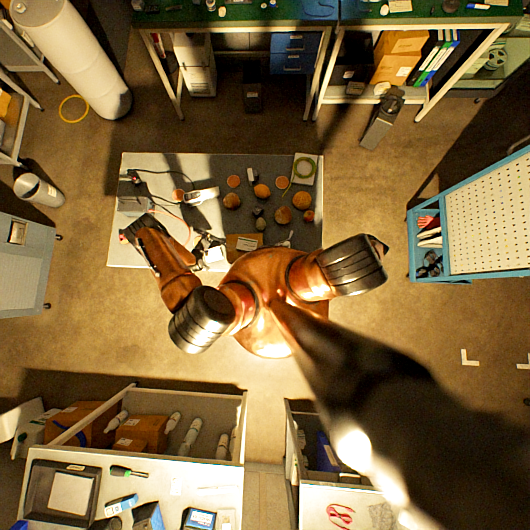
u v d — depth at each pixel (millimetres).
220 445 1369
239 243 873
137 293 1808
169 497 891
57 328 1800
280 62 1455
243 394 1578
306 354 108
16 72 2170
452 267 1277
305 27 1252
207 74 1786
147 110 2040
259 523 1181
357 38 1788
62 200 1927
